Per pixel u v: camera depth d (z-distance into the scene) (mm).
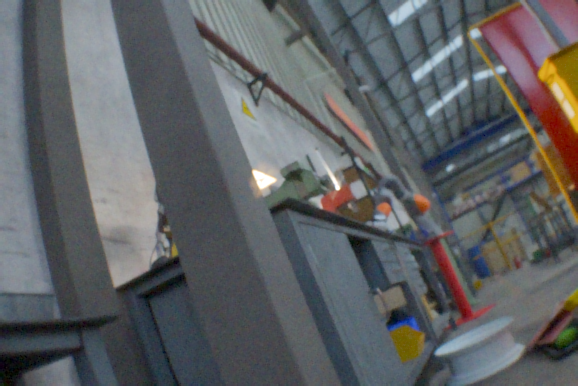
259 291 807
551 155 2482
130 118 2020
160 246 1583
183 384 1308
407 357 1904
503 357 1627
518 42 2509
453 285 4037
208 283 853
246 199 920
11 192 1192
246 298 815
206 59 1125
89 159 1617
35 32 1467
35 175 1294
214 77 1112
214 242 862
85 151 1616
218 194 876
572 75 1765
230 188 877
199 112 930
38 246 1202
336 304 1189
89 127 1704
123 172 1780
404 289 2372
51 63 1482
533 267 5876
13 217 1159
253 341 795
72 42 1842
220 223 863
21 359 789
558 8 2410
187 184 910
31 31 1485
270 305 793
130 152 1893
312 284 1143
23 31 1518
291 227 1193
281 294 843
